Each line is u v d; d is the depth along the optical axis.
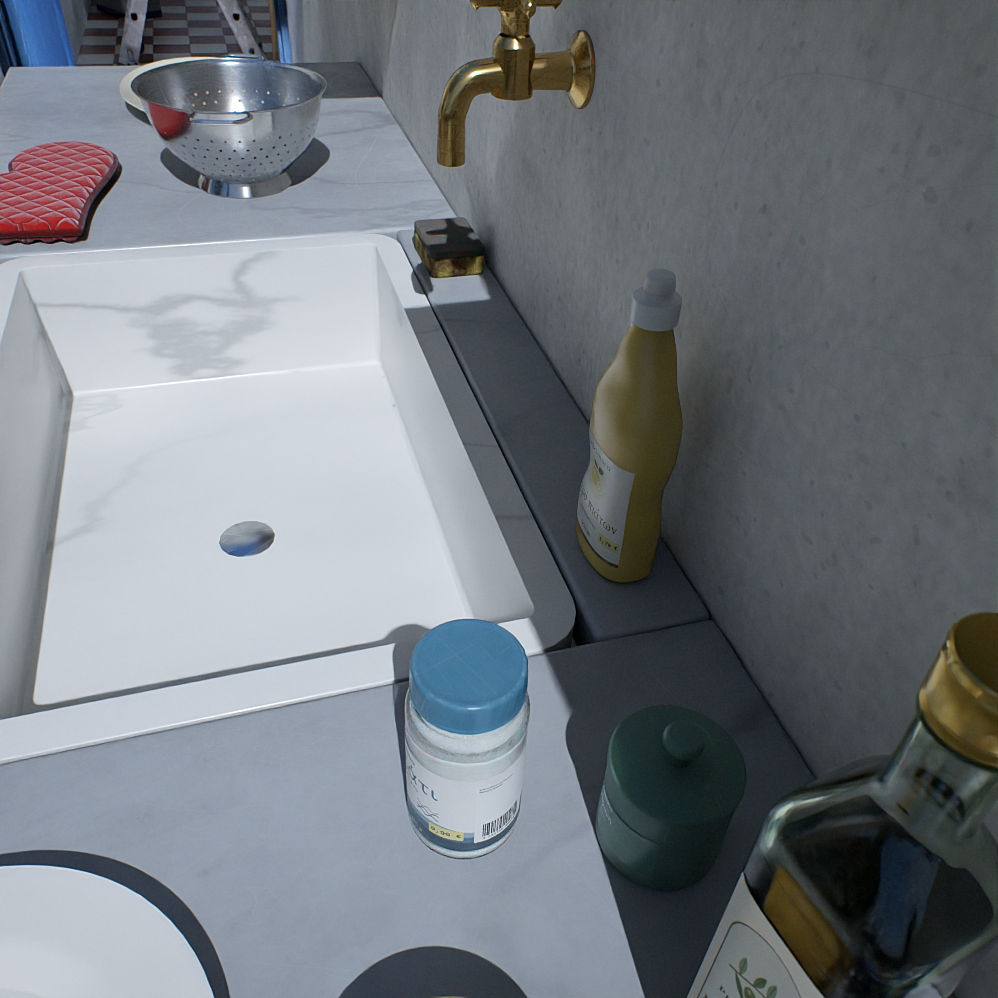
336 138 1.354
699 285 0.569
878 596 0.443
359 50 1.695
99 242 1.030
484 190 1.014
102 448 1.005
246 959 0.426
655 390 0.540
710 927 0.448
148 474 0.973
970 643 0.213
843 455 0.453
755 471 0.537
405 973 0.424
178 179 1.193
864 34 0.396
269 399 1.098
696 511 0.620
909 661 0.428
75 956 0.408
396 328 1.013
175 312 1.057
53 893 0.426
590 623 0.607
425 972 0.425
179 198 1.143
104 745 0.513
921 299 0.385
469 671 0.404
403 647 0.582
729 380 0.551
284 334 1.115
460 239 1.009
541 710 0.546
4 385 0.843
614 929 0.445
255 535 0.903
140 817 0.479
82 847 0.465
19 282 0.962
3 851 0.462
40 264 0.984
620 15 0.621
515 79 0.672
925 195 0.375
